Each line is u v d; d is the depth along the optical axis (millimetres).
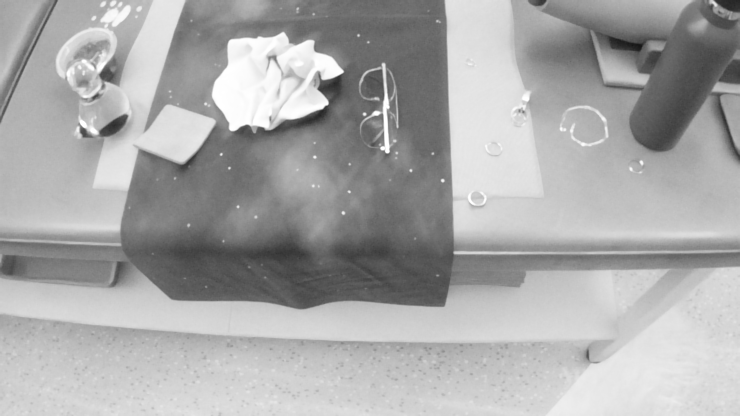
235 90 752
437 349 1300
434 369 1278
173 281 745
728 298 1303
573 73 741
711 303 1301
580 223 637
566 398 1222
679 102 591
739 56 673
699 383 1207
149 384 1286
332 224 654
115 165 708
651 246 628
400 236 645
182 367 1305
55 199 691
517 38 777
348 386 1270
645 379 1227
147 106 752
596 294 1115
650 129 652
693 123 695
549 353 1277
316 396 1262
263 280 724
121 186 693
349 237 648
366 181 676
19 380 1294
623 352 1262
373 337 1102
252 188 680
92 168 710
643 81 714
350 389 1266
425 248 643
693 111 601
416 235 644
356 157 692
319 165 690
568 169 670
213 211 669
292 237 653
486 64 754
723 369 1216
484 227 643
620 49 743
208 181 687
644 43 693
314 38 793
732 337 1253
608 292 1115
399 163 685
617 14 661
